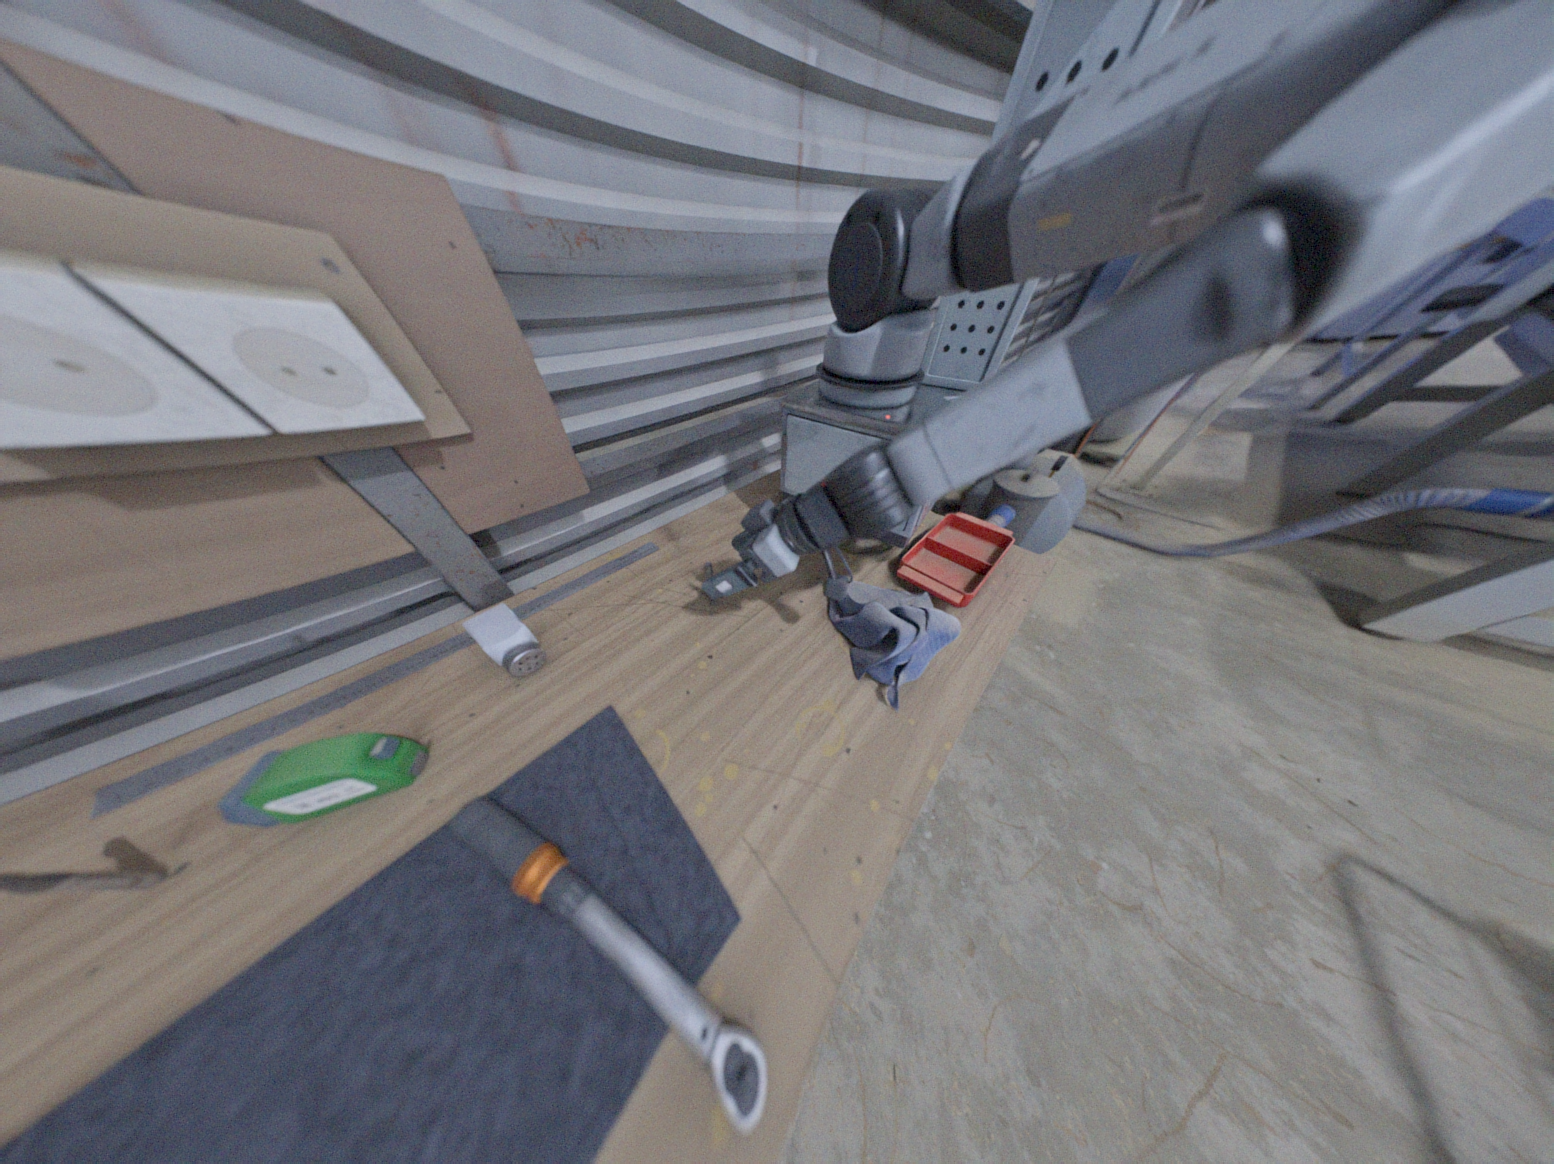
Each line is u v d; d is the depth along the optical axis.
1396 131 0.193
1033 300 1.875
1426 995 0.966
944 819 1.071
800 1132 0.756
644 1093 0.255
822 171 0.733
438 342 0.408
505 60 0.428
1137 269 2.087
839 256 0.449
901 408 0.509
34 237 0.297
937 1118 0.772
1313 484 2.477
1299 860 1.089
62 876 0.312
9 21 0.331
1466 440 2.144
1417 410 3.169
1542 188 0.208
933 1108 0.777
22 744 0.466
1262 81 0.238
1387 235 0.195
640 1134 0.248
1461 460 2.614
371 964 0.295
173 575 0.385
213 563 0.392
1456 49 0.197
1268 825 1.135
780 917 0.301
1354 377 3.165
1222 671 1.481
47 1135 0.274
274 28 0.373
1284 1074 0.863
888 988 0.856
